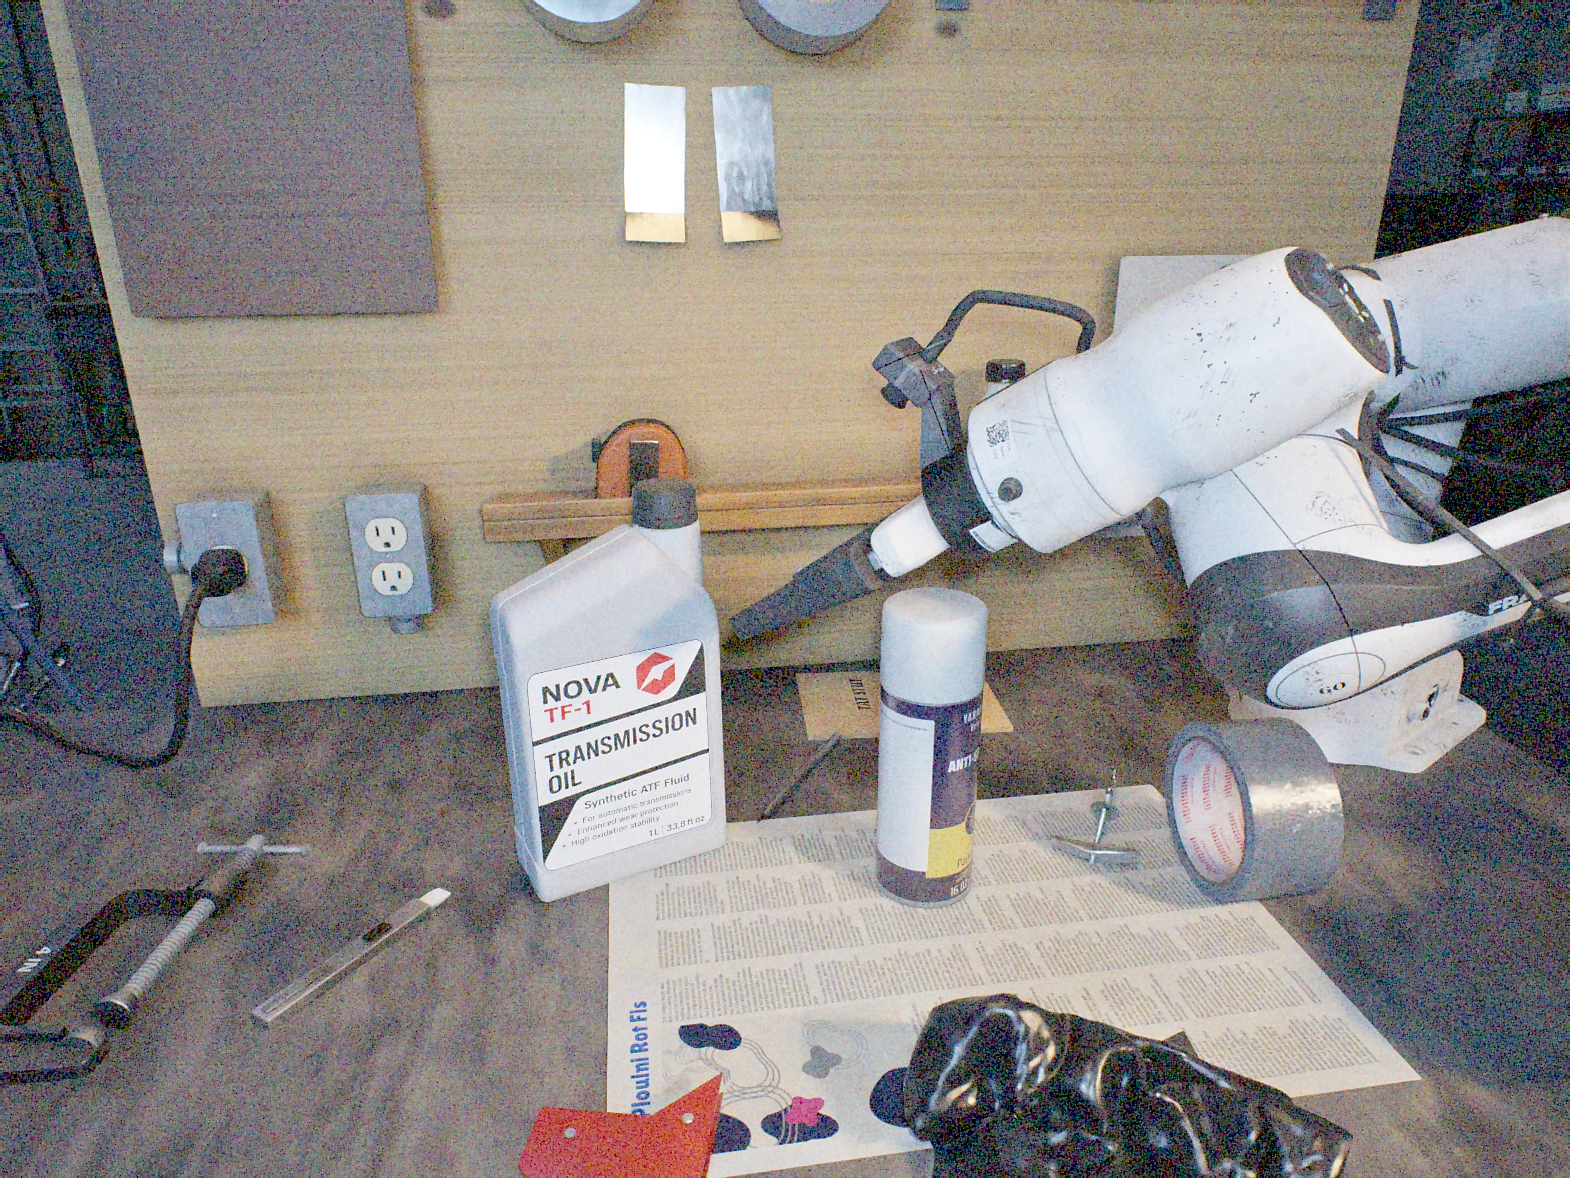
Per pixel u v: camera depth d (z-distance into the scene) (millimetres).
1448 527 556
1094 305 947
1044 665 1028
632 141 839
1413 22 903
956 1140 497
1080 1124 464
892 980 613
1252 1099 463
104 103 758
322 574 923
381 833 760
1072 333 953
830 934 652
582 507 847
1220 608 491
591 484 932
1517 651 3258
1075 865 718
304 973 622
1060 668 1021
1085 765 845
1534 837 747
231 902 672
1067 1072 470
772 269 892
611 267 871
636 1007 593
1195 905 676
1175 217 930
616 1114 503
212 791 815
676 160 849
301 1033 577
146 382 846
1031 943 643
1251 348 449
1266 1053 559
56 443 5909
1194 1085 482
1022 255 921
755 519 873
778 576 991
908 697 626
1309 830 624
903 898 677
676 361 906
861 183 879
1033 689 977
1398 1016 584
